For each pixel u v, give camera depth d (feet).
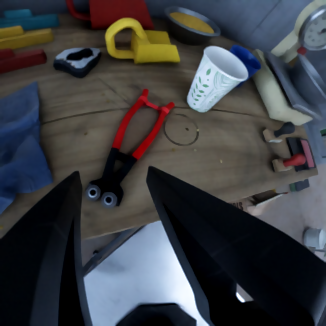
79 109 0.575
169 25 0.753
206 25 0.851
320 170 8.003
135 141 0.696
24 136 0.433
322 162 3.703
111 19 0.552
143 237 0.987
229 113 0.985
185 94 0.850
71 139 0.557
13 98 0.382
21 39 0.323
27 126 0.412
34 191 0.462
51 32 0.413
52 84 0.496
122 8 0.502
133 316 0.843
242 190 0.943
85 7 0.519
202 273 0.171
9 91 0.369
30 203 0.448
